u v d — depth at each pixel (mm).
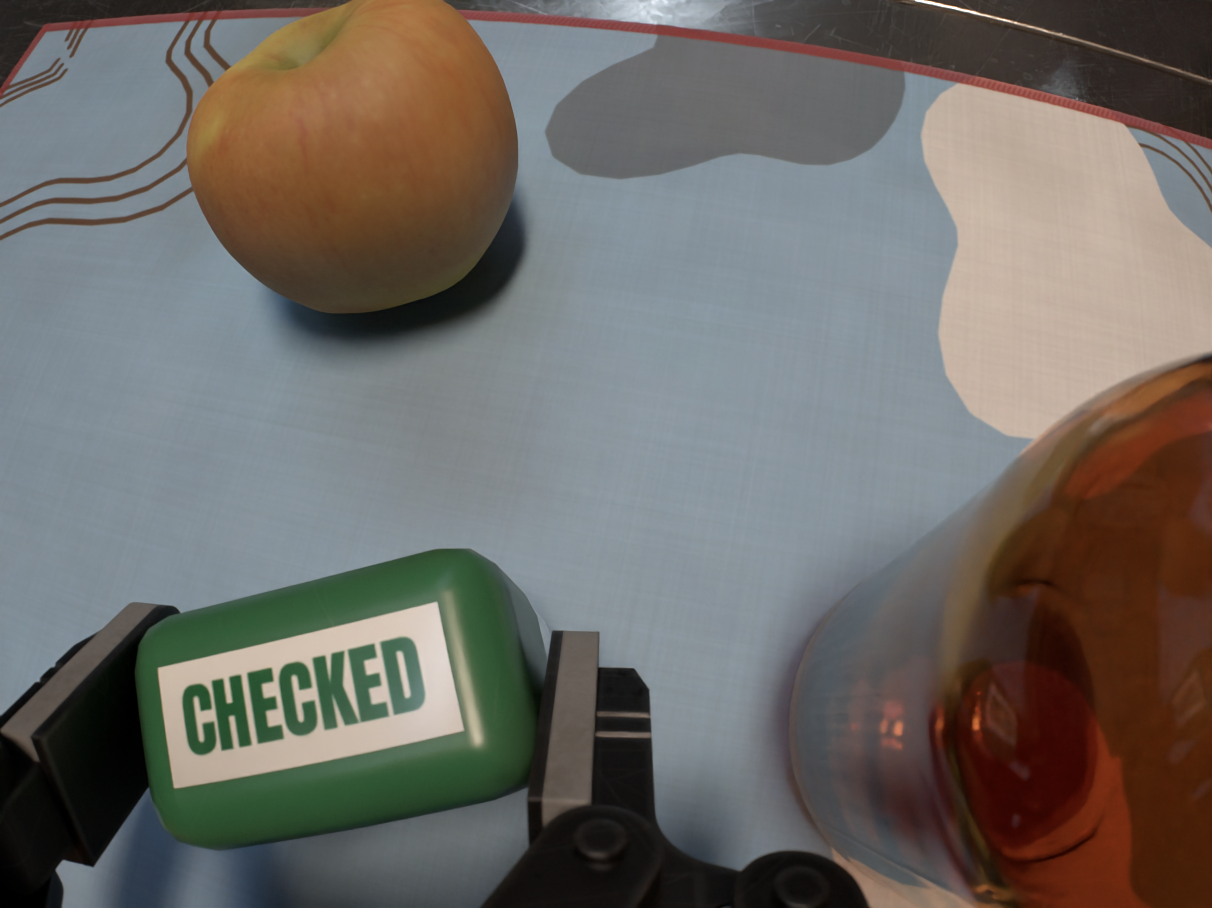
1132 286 183
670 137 204
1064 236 189
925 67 210
